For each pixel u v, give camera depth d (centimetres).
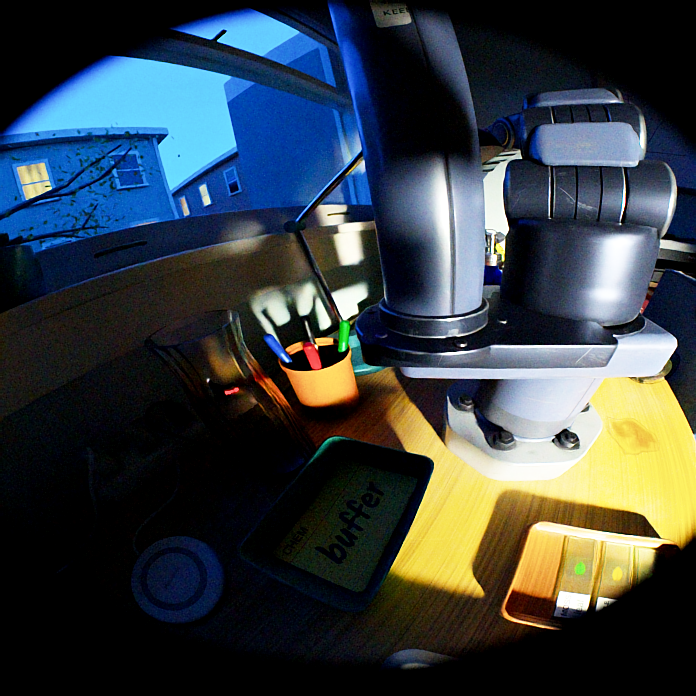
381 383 35.8
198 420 27.7
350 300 60.7
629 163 6.5
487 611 8.0
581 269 9.9
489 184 81.3
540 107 8.5
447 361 10.8
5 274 11.7
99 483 17.9
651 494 11.7
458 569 11.8
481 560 12.0
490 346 10.6
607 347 8.9
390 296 12.6
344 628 8.2
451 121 6.3
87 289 16.9
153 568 11.5
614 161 7.0
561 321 11.5
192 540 14.8
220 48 21.1
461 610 8.5
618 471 15.3
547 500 15.4
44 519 14.5
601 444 18.8
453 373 14.1
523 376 13.1
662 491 11.4
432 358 10.9
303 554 14.0
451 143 6.9
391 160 7.9
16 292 13.1
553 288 11.6
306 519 17.2
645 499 11.6
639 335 10.0
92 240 24.3
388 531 15.5
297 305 46.9
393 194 8.9
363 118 7.4
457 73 5.1
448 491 18.8
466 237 9.3
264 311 41.0
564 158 8.5
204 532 16.3
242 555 11.6
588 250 9.2
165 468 23.4
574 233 9.3
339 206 63.4
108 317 21.5
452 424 21.8
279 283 40.4
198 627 7.5
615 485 14.2
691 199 39.7
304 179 122.4
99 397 22.5
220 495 20.5
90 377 21.5
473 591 9.8
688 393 19.9
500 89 51.5
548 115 8.1
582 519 12.6
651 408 20.3
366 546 14.4
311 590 9.5
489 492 17.8
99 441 22.3
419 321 11.6
